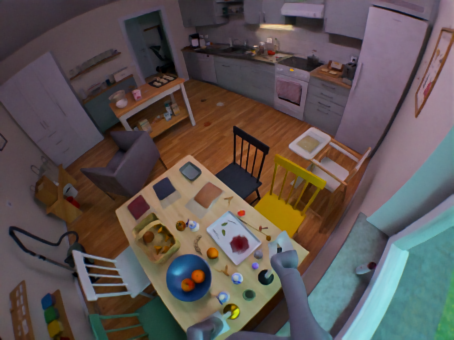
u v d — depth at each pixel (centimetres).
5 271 61.9
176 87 241.3
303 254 88.5
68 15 157.9
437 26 58.5
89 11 201.9
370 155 211.7
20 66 159.8
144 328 86.5
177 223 104.6
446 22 41.0
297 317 33.6
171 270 84.8
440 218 36.6
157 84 232.1
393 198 59.5
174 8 313.2
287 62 236.1
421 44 86.7
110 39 265.1
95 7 197.8
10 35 80.8
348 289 60.0
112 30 256.7
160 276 88.1
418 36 84.5
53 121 225.1
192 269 89.0
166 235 99.8
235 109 322.8
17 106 161.4
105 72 297.1
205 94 380.5
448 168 34.4
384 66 128.7
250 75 294.6
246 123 290.4
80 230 189.1
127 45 296.7
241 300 77.0
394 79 128.0
